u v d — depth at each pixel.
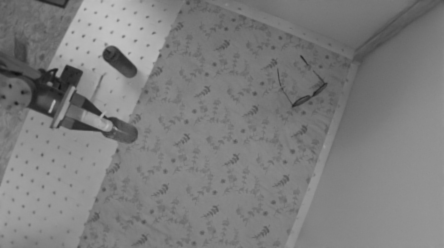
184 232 0.808
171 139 0.841
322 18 0.793
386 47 0.700
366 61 0.813
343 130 0.794
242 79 0.864
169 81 0.862
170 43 0.877
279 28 0.885
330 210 0.669
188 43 0.877
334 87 0.861
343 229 0.568
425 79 0.473
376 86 0.681
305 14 0.810
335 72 0.867
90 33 0.883
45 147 0.838
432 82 0.448
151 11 0.892
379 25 0.705
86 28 0.885
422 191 0.379
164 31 0.883
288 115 0.850
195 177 0.828
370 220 0.484
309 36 0.882
